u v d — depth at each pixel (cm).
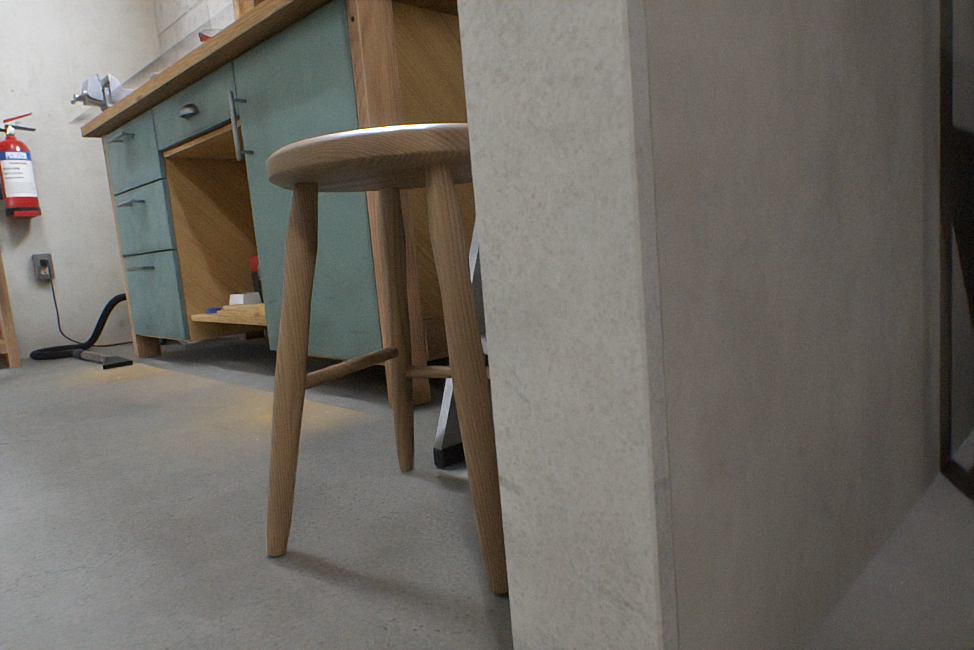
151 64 183.2
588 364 37.9
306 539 81.6
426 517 85.0
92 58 316.3
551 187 37.8
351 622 62.5
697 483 39.6
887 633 54.0
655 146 35.2
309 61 145.0
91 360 261.6
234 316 202.0
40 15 301.2
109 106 237.0
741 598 44.4
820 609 55.1
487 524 64.3
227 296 232.1
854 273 58.6
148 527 89.8
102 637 63.7
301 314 75.0
